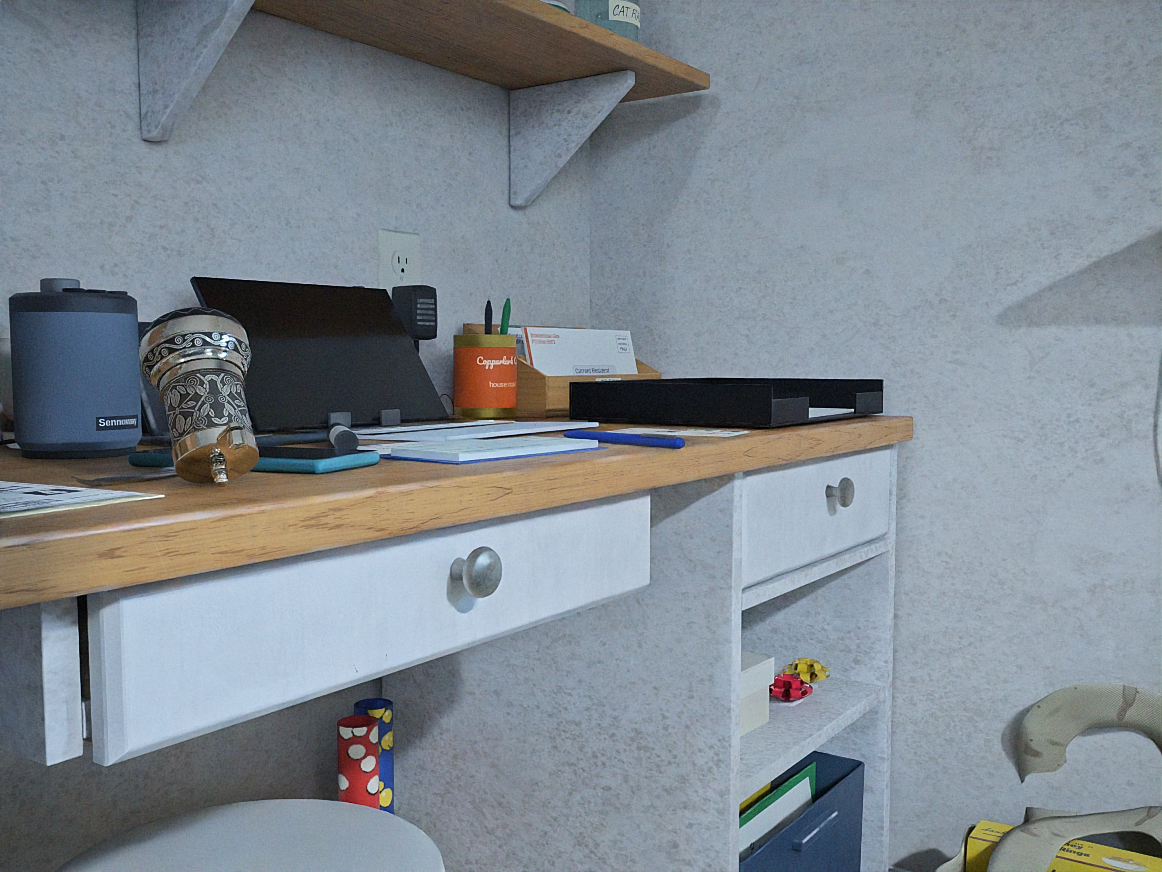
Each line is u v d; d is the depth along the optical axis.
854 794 1.337
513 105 1.461
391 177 1.299
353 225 1.254
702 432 1.048
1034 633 1.312
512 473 0.711
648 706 1.080
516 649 1.171
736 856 1.048
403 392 1.146
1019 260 1.294
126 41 1.016
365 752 1.163
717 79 1.501
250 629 0.570
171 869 0.823
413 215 1.332
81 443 0.783
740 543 1.025
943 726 1.382
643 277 1.589
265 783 1.186
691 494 1.037
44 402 0.777
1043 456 1.293
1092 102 1.238
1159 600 1.233
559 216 1.573
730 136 1.495
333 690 0.625
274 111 1.156
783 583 1.108
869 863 1.407
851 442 1.187
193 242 1.083
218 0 0.952
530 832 1.177
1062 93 1.255
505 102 1.464
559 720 1.144
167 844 0.863
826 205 1.424
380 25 1.178
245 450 0.583
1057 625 1.297
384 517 0.617
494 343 1.272
